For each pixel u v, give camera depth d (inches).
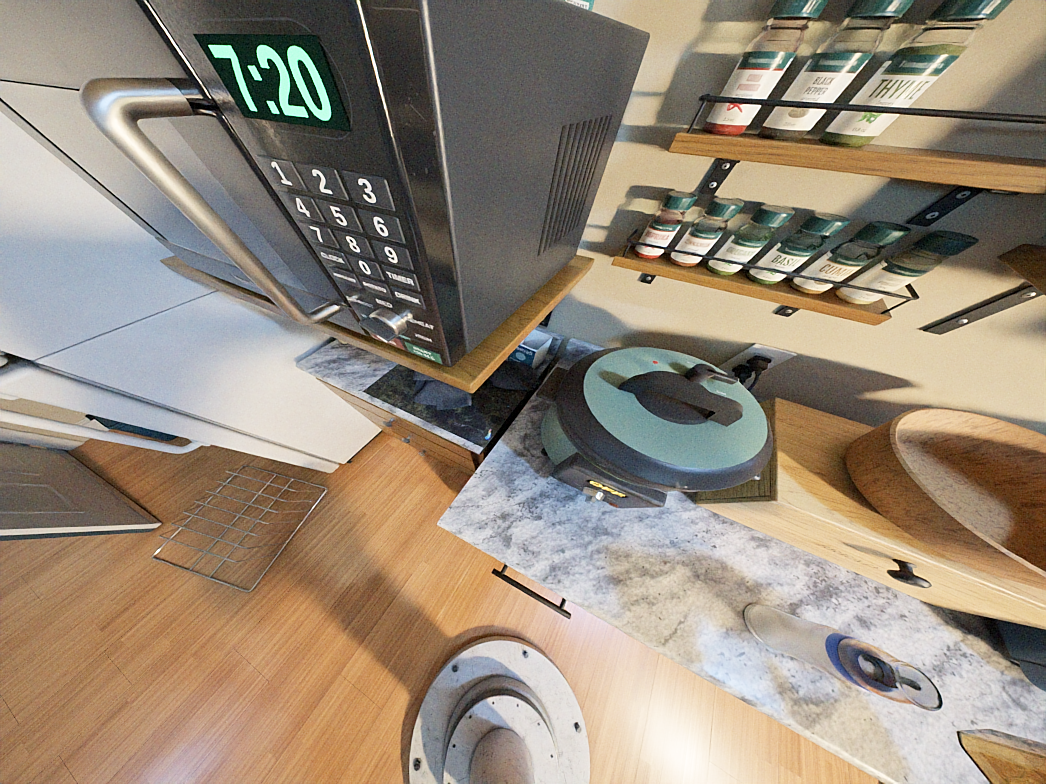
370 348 13.33
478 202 6.96
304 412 37.27
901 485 13.13
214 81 4.88
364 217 6.02
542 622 40.81
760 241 14.09
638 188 15.95
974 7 7.67
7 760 31.63
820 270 14.06
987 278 12.89
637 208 16.81
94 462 54.75
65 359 17.74
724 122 11.30
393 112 4.14
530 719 31.56
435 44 4.12
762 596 17.91
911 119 10.42
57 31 5.53
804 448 17.68
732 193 14.35
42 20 5.47
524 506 21.17
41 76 7.03
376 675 36.82
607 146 12.36
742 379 21.67
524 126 6.84
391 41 3.65
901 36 9.26
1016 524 14.39
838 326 17.31
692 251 15.77
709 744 33.80
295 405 35.34
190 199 6.29
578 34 6.65
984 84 9.31
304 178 5.85
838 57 9.09
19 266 14.73
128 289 18.35
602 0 11.25
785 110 10.48
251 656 37.66
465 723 31.23
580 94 8.17
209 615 40.29
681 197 14.07
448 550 46.53
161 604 40.95
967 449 16.13
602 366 17.18
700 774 32.33
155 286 19.31
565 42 6.43
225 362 25.72
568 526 20.33
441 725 33.16
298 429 38.05
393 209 5.48
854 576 18.77
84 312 17.35
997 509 14.92
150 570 43.59
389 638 39.22
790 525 17.24
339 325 13.83
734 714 35.45
